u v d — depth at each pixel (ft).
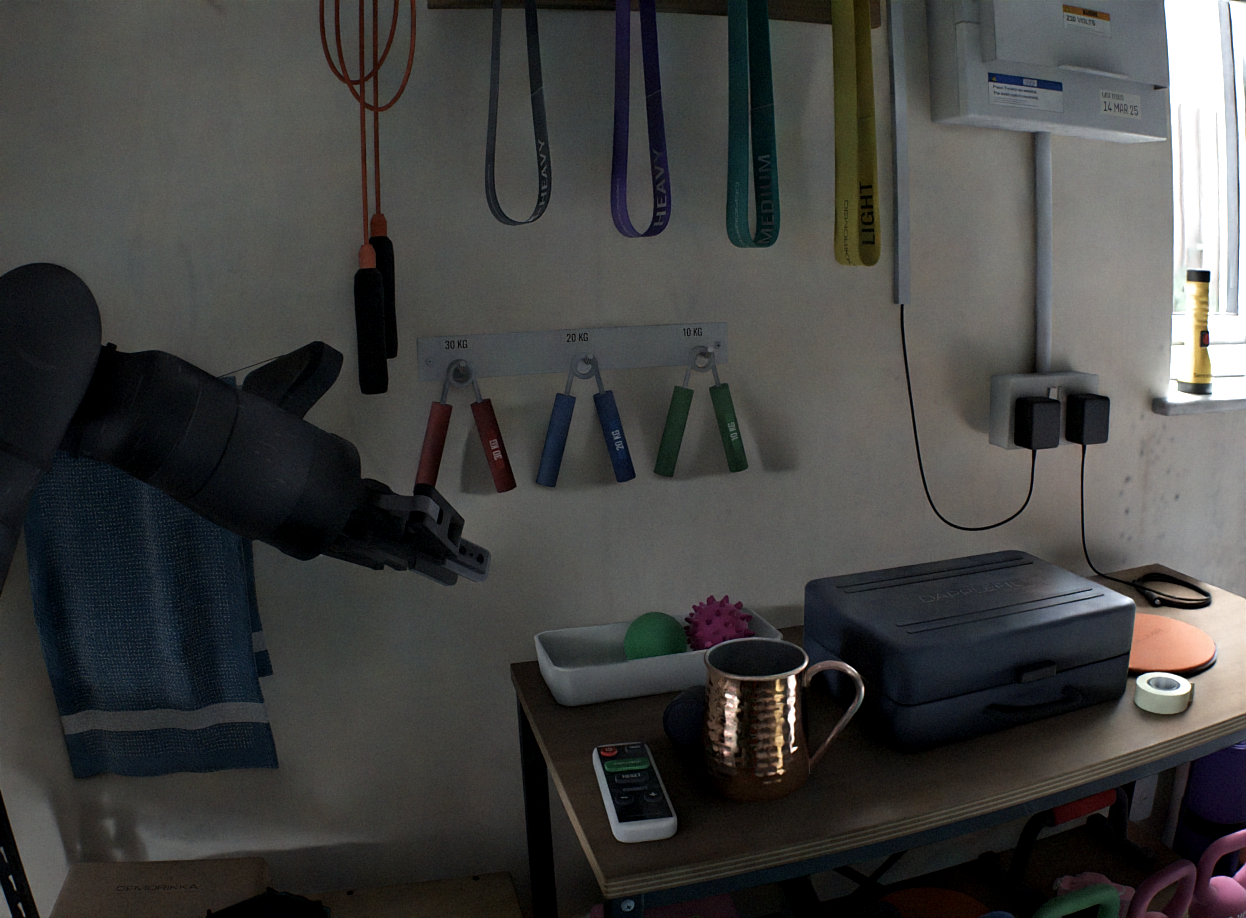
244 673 3.090
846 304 3.671
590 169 3.334
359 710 3.460
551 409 3.451
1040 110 3.461
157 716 3.019
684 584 3.701
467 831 3.656
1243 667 3.005
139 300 3.014
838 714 2.957
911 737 2.661
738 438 3.512
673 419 3.441
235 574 3.020
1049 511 4.103
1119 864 3.983
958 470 3.934
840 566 3.864
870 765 2.634
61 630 2.903
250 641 3.066
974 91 3.374
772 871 2.310
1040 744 2.662
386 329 3.144
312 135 3.070
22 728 3.131
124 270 2.982
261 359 3.160
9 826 3.016
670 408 3.453
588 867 3.822
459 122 3.189
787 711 2.457
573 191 3.333
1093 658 2.812
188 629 2.989
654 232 3.218
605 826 2.393
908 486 3.883
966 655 2.660
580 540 3.564
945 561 3.340
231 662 3.081
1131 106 3.571
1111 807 4.362
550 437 3.342
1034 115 3.457
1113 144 3.879
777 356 3.635
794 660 2.609
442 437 3.242
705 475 3.644
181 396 1.626
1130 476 4.204
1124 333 4.056
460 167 3.219
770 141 3.242
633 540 3.616
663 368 3.530
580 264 3.385
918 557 3.956
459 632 3.507
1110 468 4.161
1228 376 4.871
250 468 1.719
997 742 2.701
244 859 3.143
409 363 3.294
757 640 2.666
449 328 3.308
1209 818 3.897
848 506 3.825
